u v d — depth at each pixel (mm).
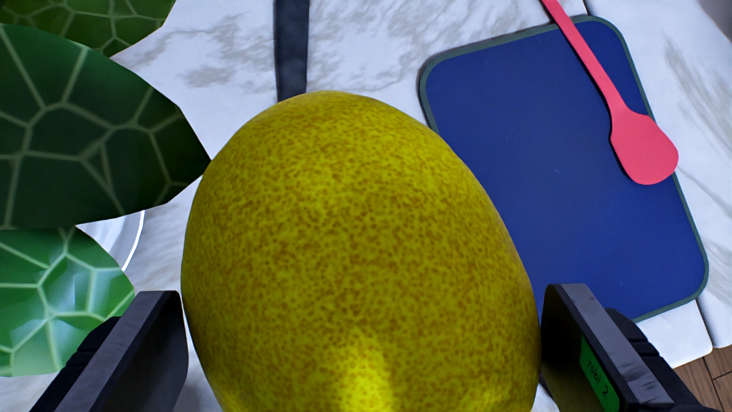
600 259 375
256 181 99
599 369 90
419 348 90
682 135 401
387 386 89
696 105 406
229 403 104
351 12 374
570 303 106
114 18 182
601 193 381
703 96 408
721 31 418
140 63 347
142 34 183
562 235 373
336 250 91
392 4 379
